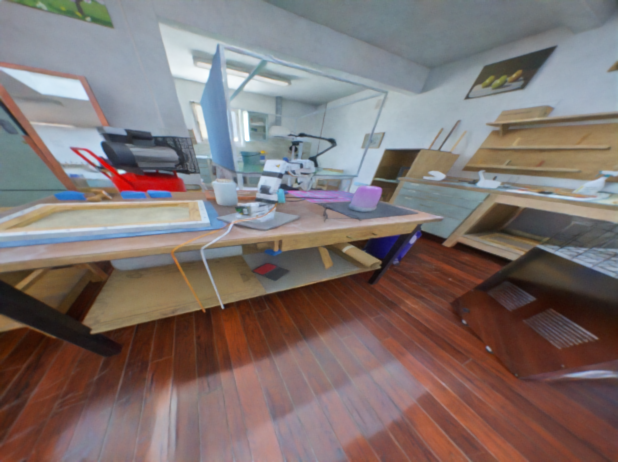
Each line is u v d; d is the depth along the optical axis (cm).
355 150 361.8
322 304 100.5
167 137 124.0
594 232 160.0
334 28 170.0
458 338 86.1
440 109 230.0
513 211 190.1
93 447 47.9
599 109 144.2
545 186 173.2
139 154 109.7
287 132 408.3
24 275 63.9
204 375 65.0
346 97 347.4
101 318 63.7
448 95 219.9
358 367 71.0
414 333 87.0
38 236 38.7
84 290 98.5
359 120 335.9
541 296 65.1
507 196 138.4
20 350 68.6
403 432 54.6
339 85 298.2
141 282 77.9
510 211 186.8
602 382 71.8
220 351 73.2
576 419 60.3
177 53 234.4
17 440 48.2
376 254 145.8
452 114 221.3
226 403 58.1
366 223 64.9
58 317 49.6
